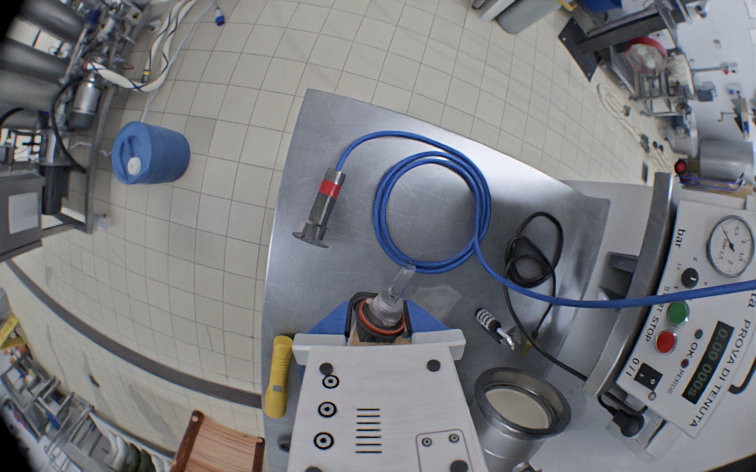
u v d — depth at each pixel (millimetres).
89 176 594
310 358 97
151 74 742
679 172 2020
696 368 99
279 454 382
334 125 310
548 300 250
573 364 393
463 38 1144
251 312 1130
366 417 73
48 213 387
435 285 389
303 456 56
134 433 937
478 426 303
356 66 1050
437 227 372
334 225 334
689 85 942
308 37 959
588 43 1237
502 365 471
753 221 67
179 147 803
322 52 995
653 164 1884
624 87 1489
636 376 162
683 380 109
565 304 228
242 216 1046
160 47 717
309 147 307
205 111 900
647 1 837
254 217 1063
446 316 405
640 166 1785
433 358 101
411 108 1156
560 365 303
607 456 222
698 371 95
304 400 77
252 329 1145
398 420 73
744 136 882
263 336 333
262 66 934
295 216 318
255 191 1044
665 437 136
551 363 435
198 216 983
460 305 408
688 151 1747
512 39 1214
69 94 323
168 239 948
